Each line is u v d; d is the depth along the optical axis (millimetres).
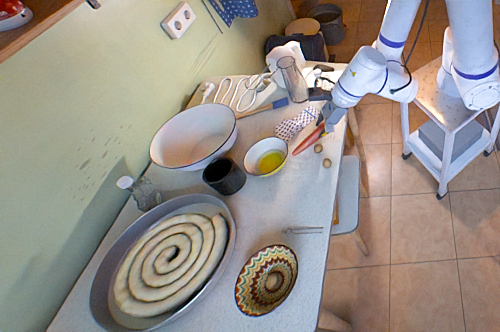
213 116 1096
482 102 1052
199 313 741
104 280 768
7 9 555
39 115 733
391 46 1010
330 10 2625
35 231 717
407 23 960
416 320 1302
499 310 1330
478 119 2054
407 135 1654
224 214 902
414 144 1671
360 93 920
